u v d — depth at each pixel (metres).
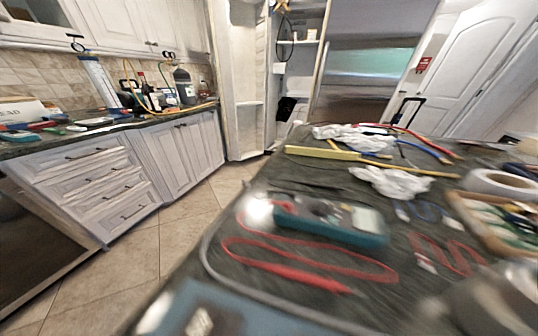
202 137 1.569
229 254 0.272
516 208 0.343
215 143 1.782
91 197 0.922
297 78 2.110
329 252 0.282
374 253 0.281
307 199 0.347
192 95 1.508
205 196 1.622
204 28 1.683
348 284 0.239
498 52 1.768
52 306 0.846
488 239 0.294
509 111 1.851
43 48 0.828
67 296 0.885
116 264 1.036
